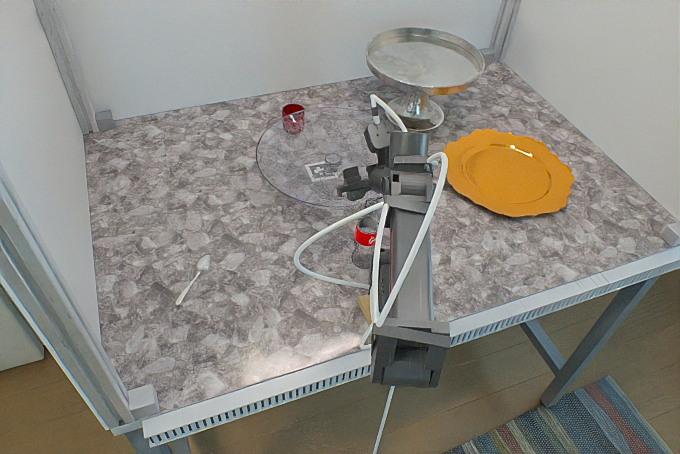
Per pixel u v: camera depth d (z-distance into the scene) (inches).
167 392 34.70
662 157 47.99
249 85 57.42
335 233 45.05
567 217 47.63
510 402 72.85
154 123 54.46
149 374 35.51
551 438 69.35
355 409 71.24
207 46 52.53
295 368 36.30
